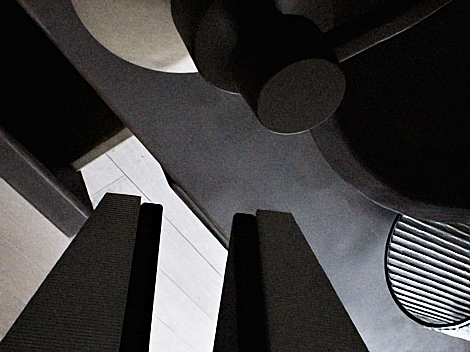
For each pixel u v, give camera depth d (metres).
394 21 0.182
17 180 0.433
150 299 0.071
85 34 0.370
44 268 1.668
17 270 1.649
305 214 0.488
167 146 0.425
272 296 0.072
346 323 0.070
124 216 0.080
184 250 1.761
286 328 0.068
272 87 0.178
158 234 0.080
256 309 0.071
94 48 0.376
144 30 0.214
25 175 0.432
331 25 0.200
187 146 0.429
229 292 0.080
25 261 1.640
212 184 0.451
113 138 0.472
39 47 0.535
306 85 0.180
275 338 0.067
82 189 0.474
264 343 0.068
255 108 0.180
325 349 0.066
